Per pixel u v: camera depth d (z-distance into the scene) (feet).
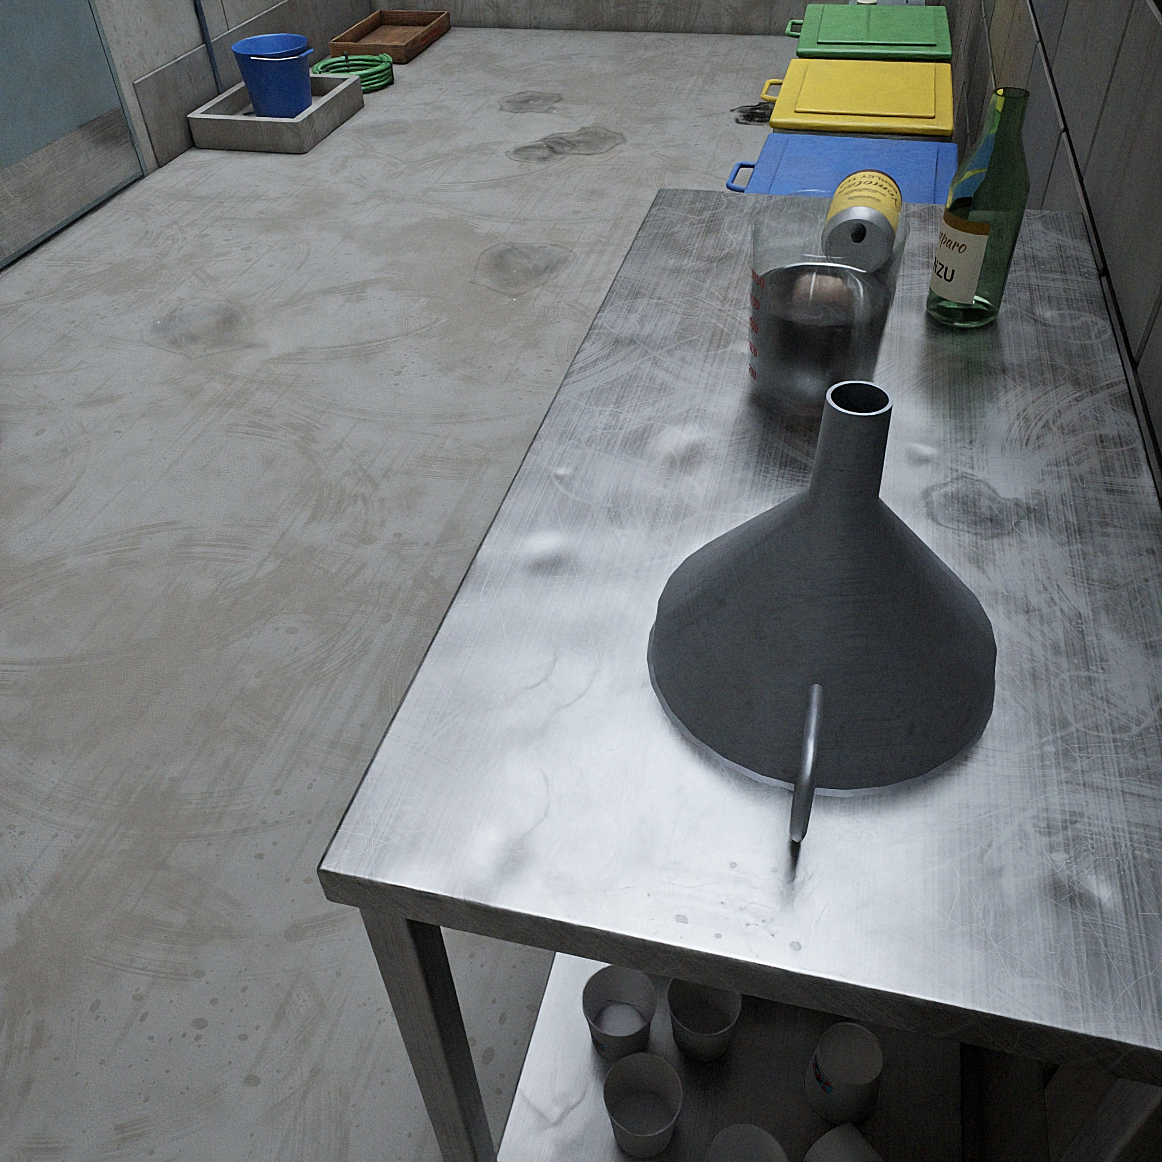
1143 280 2.718
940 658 1.727
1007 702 1.875
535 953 4.340
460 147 11.778
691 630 1.838
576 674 1.968
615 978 3.386
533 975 4.267
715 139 11.655
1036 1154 2.576
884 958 1.516
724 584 1.814
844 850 1.656
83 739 5.324
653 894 1.610
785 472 2.431
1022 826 1.677
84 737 5.334
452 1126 2.388
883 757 1.695
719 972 1.551
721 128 11.922
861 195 3.106
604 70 13.815
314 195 10.846
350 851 1.690
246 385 7.955
